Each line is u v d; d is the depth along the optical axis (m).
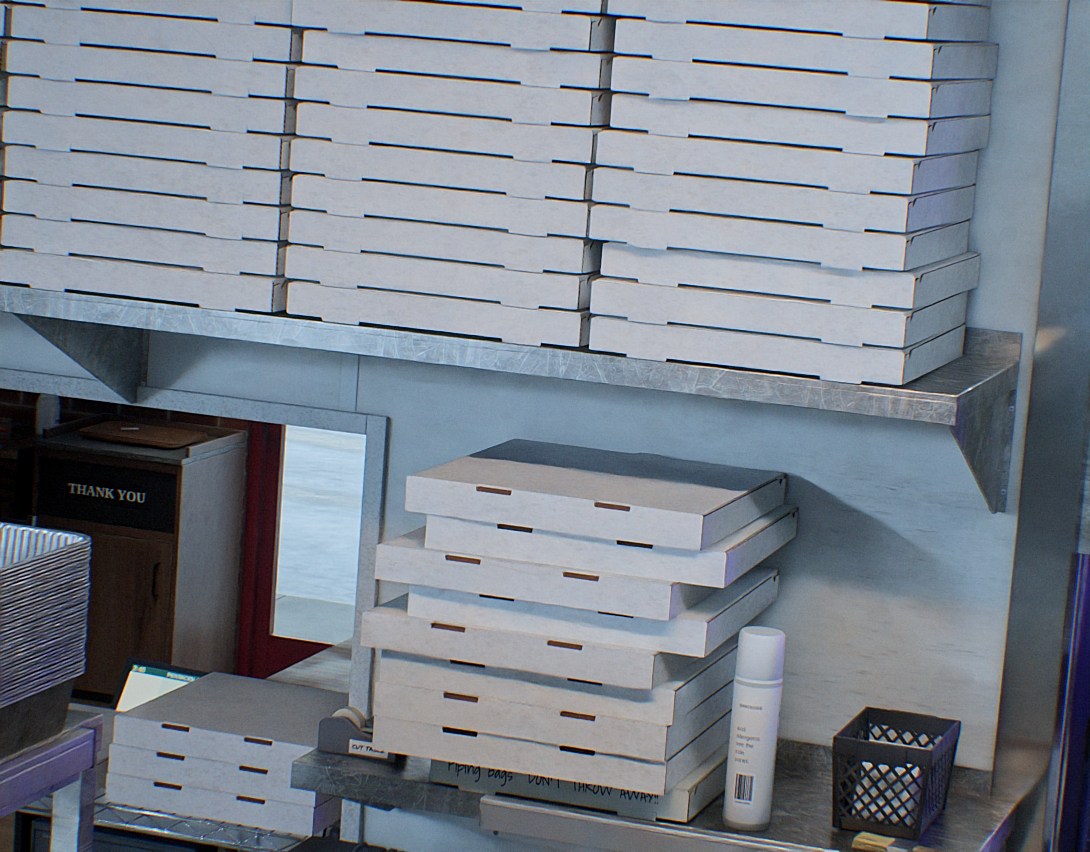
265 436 11.667
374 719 4.301
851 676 4.533
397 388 4.710
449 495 4.219
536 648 4.193
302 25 4.184
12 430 11.774
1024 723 4.444
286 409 4.759
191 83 4.258
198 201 4.290
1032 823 4.458
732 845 4.175
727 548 4.141
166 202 4.306
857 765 4.228
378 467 4.722
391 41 4.174
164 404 4.826
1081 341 4.349
